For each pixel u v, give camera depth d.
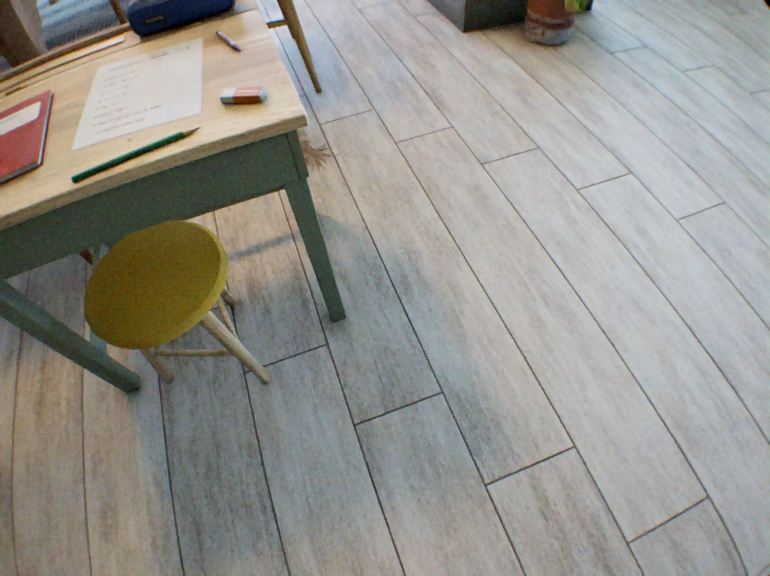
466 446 0.841
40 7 2.574
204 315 0.677
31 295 1.138
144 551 0.770
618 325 0.952
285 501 0.809
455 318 0.996
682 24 1.702
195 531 0.787
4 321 1.097
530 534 0.743
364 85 1.539
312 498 0.809
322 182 1.278
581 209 1.145
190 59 0.625
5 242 0.517
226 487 0.830
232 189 0.591
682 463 0.779
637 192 1.165
